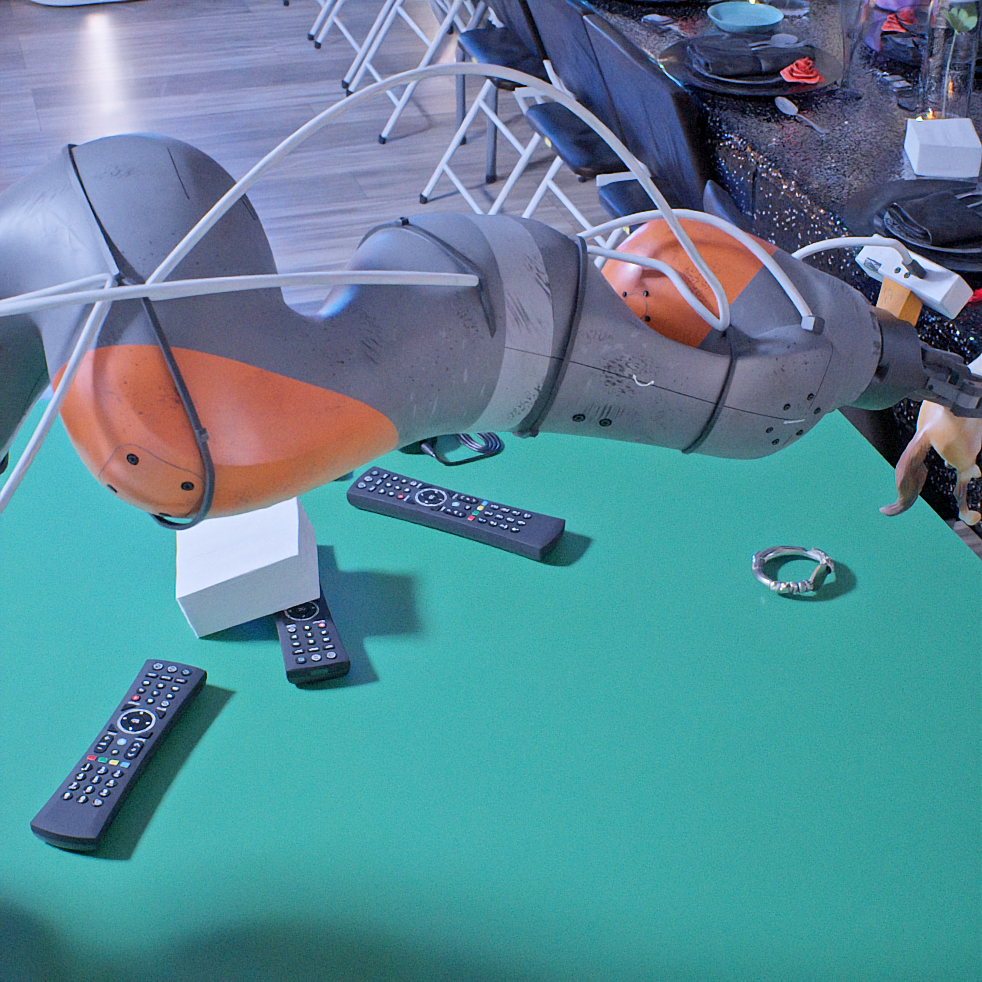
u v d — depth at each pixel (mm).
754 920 1300
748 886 1329
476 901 1314
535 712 1500
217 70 5373
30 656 1556
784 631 1598
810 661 1562
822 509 1769
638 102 3209
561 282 1054
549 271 1053
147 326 923
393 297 1008
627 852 1359
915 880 1335
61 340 945
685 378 1088
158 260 932
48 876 1330
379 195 4572
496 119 4307
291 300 4058
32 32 5675
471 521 1705
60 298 895
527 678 1538
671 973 1256
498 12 4172
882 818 1393
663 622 1608
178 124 4989
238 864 1344
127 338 922
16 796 1404
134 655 1560
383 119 5032
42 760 1441
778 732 1480
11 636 1581
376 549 1703
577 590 1649
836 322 1191
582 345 1061
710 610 1624
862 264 1303
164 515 970
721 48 3186
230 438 934
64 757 1444
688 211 1134
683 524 1744
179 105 5117
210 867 1341
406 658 1560
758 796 1414
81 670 1541
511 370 1043
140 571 1668
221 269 944
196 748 1456
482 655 1565
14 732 1470
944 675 1546
